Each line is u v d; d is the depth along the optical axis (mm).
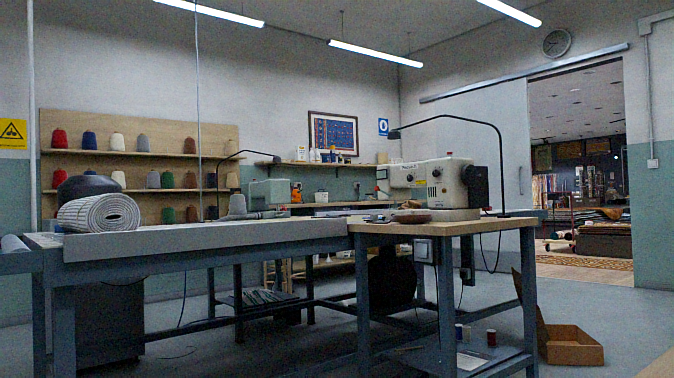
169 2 3575
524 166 4841
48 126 3658
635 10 4033
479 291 4130
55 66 3722
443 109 5701
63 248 1257
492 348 1954
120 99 4032
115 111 4002
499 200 5086
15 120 3532
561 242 6619
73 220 1562
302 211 4765
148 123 4161
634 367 2209
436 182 1835
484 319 3175
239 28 4821
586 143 16336
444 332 1548
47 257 1238
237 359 2528
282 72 5149
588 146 16281
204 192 4479
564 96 9260
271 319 3385
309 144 5342
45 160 3636
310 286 3207
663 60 3870
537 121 12261
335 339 2833
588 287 4135
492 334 1974
